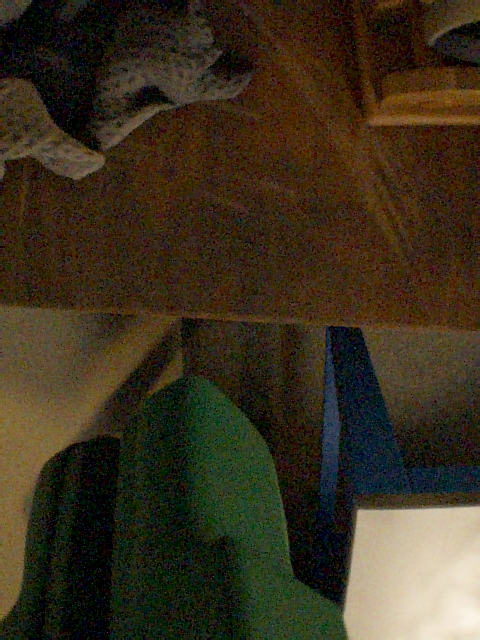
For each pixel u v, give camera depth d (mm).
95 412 613
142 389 805
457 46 143
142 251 197
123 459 56
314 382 1159
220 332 1155
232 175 185
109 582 51
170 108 171
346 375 495
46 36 170
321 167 181
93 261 200
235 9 169
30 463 451
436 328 191
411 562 297
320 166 181
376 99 161
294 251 190
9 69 159
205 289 198
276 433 1204
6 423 410
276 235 189
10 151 138
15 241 202
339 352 560
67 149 146
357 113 174
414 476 321
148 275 199
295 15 167
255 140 181
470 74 128
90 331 589
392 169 178
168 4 153
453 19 107
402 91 140
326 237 187
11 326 415
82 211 196
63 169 166
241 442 61
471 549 290
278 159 182
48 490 59
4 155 137
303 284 193
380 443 364
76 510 55
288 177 183
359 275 189
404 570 299
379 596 307
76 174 171
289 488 1241
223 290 197
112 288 202
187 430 54
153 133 185
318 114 176
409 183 178
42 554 51
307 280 192
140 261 198
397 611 310
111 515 60
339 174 181
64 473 61
